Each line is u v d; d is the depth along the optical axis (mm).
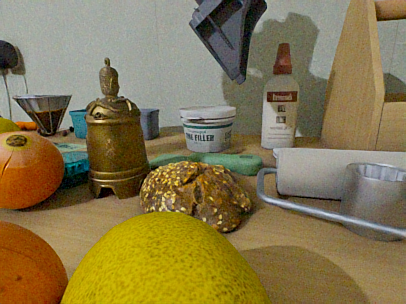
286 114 404
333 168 223
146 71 647
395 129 262
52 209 241
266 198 199
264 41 544
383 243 178
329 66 520
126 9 617
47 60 731
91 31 663
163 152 433
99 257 77
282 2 514
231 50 294
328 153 234
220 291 61
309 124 563
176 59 614
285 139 415
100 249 81
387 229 156
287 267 158
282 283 145
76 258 171
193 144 426
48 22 695
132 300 58
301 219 212
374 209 177
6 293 70
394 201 171
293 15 515
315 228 198
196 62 601
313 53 523
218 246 78
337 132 380
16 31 736
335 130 391
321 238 186
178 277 62
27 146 220
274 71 401
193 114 397
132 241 76
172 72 627
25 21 717
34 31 717
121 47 649
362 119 289
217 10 280
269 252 172
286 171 233
